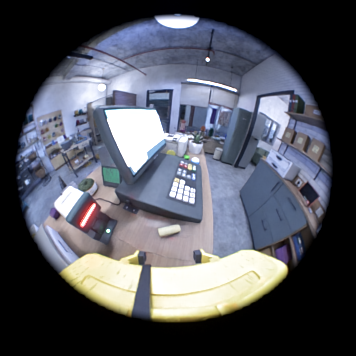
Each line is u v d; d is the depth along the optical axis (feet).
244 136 6.182
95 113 0.370
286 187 1.507
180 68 5.918
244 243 2.287
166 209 0.757
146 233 0.680
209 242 0.631
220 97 7.170
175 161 1.443
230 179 6.199
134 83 7.626
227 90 6.320
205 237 0.679
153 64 5.600
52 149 3.407
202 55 3.394
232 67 3.797
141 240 0.612
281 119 5.380
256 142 6.002
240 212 3.749
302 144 0.953
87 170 5.315
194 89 7.335
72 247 0.270
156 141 1.117
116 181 1.073
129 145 0.654
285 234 0.849
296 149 1.328
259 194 2.932
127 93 7.180
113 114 0.474
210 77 5.997
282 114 4.897
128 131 0.640
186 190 0.994
